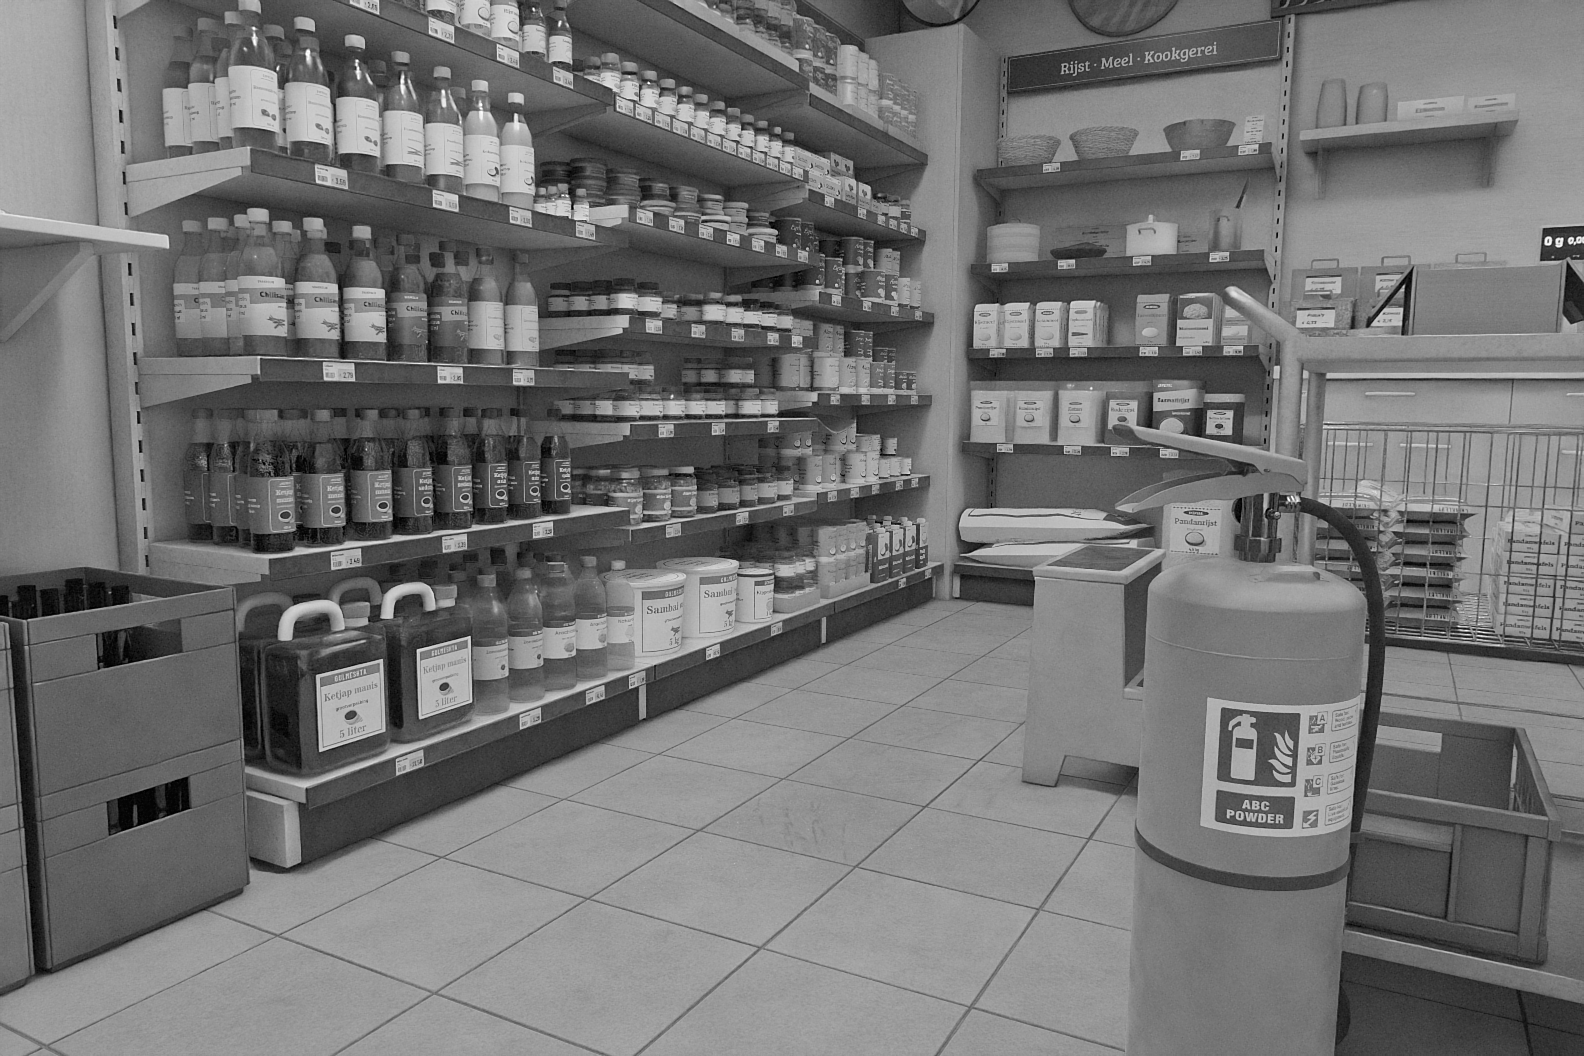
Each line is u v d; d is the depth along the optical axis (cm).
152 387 186.9
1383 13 384.8
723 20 292.2
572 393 264.4
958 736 257.1
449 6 209.1
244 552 182.2
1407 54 382.6
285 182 183.3
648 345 317.7
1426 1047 134.7
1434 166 382.0
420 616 208.5
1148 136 420.4
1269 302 405.0
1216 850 104.7
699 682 286.5
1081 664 218.4
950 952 156.8
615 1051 132.3
